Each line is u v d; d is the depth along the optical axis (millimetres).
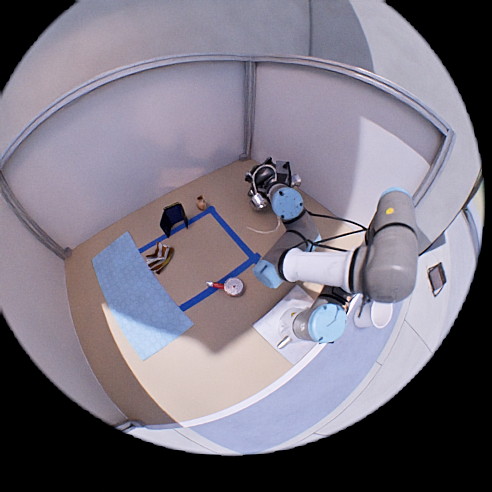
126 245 569
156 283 470
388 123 282
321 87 417
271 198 335
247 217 670
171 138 623
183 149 696
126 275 478
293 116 597
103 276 460
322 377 484
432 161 175
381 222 138
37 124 169
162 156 648
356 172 480
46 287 244
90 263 491
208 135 734
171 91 487
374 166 401
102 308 369
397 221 112
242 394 207
